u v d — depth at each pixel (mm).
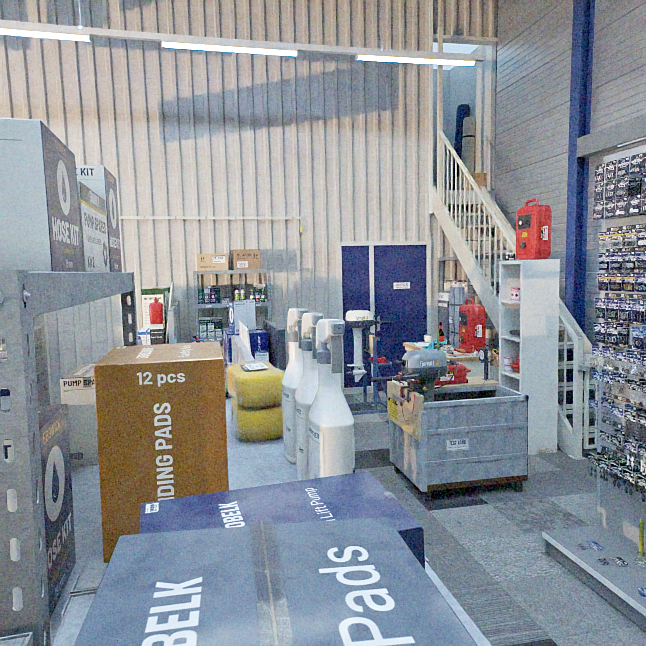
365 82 8041
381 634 287
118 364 662
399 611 307
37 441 585
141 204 7525
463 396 5208
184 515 524
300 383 903
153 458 680
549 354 5455
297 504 542
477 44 8466
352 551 374
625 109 5990
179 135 7540
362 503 542
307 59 7806
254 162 7766
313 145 7955
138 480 678
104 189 1272
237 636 287
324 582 336
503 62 8238
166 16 7403
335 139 7983
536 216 5310
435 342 6490
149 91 7432
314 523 416
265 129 7761
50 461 725
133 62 7363
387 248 8299
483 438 4471
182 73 7501
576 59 6469
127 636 290
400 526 494
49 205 770
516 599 3145
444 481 4429
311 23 7810
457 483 4454
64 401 1246
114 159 7377
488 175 8754
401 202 8282
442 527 4008
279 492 571
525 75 7717
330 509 530
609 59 6195
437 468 4406
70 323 7460
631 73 5900
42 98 7142
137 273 7556
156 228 7591
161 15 7390
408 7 8085
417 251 8404
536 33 7451
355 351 7300
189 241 7698
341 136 8031
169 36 6252
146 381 670
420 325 8515
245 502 549
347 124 8018
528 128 7683
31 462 563
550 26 7165
